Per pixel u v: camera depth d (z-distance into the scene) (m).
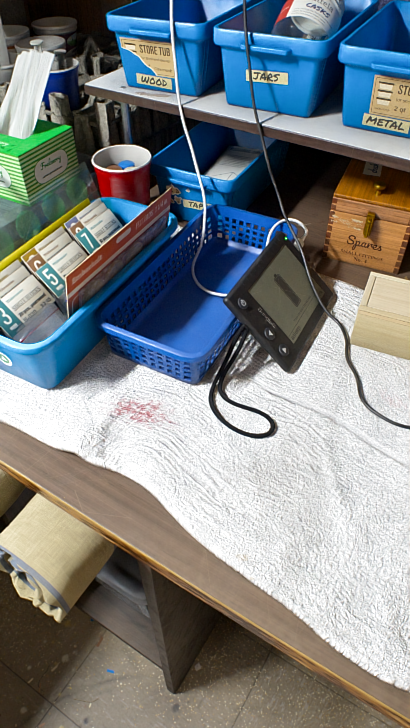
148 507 0.438
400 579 0.390
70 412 0.504
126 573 0.844
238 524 0.421
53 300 0.555
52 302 0.553
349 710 0.955
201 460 0.464
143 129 0.837
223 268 0.664
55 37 0.917
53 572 0.474
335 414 0.501
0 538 0.496
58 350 0.497
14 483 0.575
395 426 0.491
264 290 0.547
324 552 0.404
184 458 0.466
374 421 0.495
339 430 0.488
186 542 0.416
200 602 0.841
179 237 0.626
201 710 0.957
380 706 0.342
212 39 0.611
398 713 0.334
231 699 0.969
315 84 0.562
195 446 0.475
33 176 0.675
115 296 0.545
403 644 0.357
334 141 0.550
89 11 1.132
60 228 0.584
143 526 0.426
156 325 0.588
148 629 0.965
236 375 0.538
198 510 0.429
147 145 0.843
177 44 0.599
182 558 0.407
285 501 0.436
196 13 0.777
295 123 0.582
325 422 0.495
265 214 0.771
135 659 1.018
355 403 0.511
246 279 0.535
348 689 0.354
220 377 0.525
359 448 0.473
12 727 0.936
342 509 0.427
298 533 0.415
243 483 0.448
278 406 0.508
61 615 0.489
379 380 0.532
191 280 0.646
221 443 0.476
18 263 0.541
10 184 0.681
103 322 0.516
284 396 0.517
